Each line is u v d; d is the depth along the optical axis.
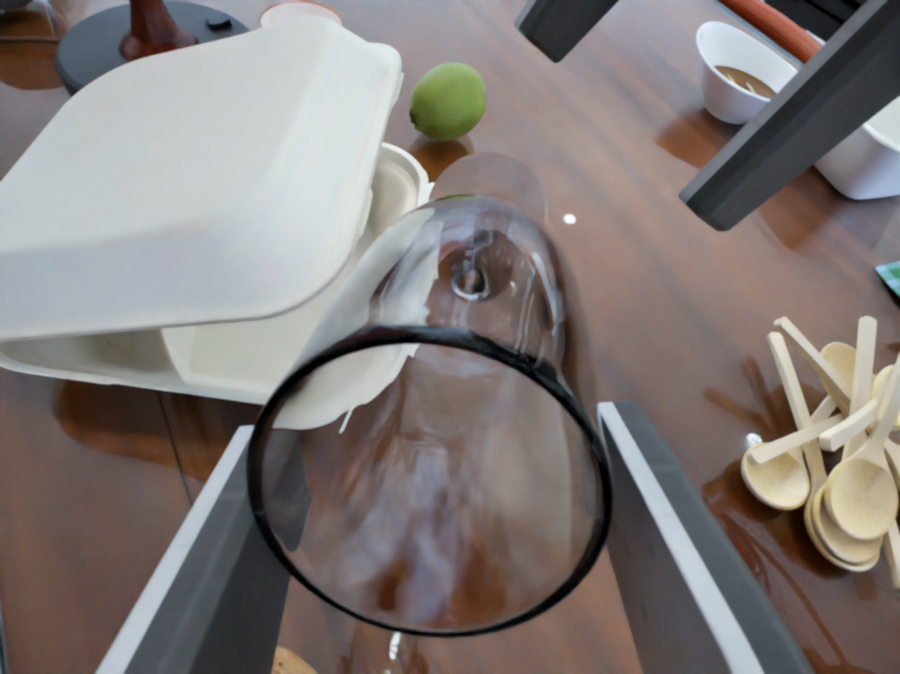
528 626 0.306
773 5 1.997
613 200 0.508
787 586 0.334
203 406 0.354
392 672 0.286
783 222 0.519
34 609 0.283
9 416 0.336
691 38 0.693
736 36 0.590
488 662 0.294
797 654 0.058
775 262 0.488
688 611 0.066
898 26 0.110
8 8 0.540
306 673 0.256
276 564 0.093
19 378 0.349
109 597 0.290
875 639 0.323
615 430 0.096
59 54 0.487
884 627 0.327
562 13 0.172
